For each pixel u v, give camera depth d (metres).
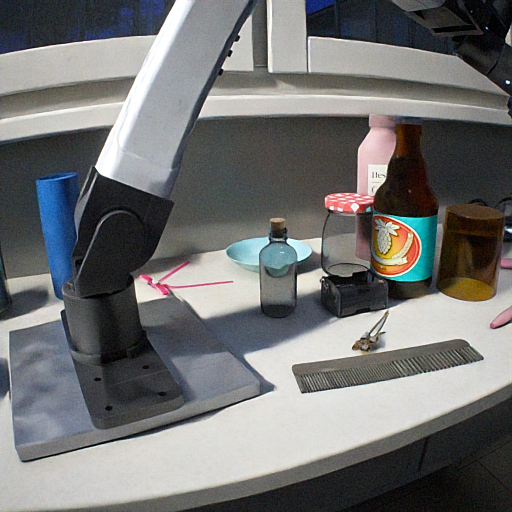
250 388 0.330
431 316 0.453
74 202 0.486
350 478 0.346
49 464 0.252
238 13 0.305
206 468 0.261
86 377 0.315
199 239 0.687
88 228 0.299
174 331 0.409
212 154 0.653
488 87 0.771
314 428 0.298
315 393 0.338
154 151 0.310
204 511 0.304
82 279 0.299
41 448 0.255
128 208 0.310
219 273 0.592
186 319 0.433
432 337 0.410
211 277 0.579
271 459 0.269
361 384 0.346
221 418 0.311
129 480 0.247
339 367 0.365
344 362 0.372
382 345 0.403
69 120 0.467
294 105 0.553
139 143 0.303
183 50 0.299
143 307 0.459
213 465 0.264
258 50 0.634
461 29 0.427
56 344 0.381
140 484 0.244
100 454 0.268
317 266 0.608
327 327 0.442
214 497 0.251
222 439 0.289
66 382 0.324
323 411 0.316
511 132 0.842
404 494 1.041
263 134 0.669
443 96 0.767
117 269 0.309
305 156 0.703
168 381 0.315
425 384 0.338
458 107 0.638
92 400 0.288
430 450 0.375
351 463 0.282
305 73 0.669
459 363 0.359
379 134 0.562
